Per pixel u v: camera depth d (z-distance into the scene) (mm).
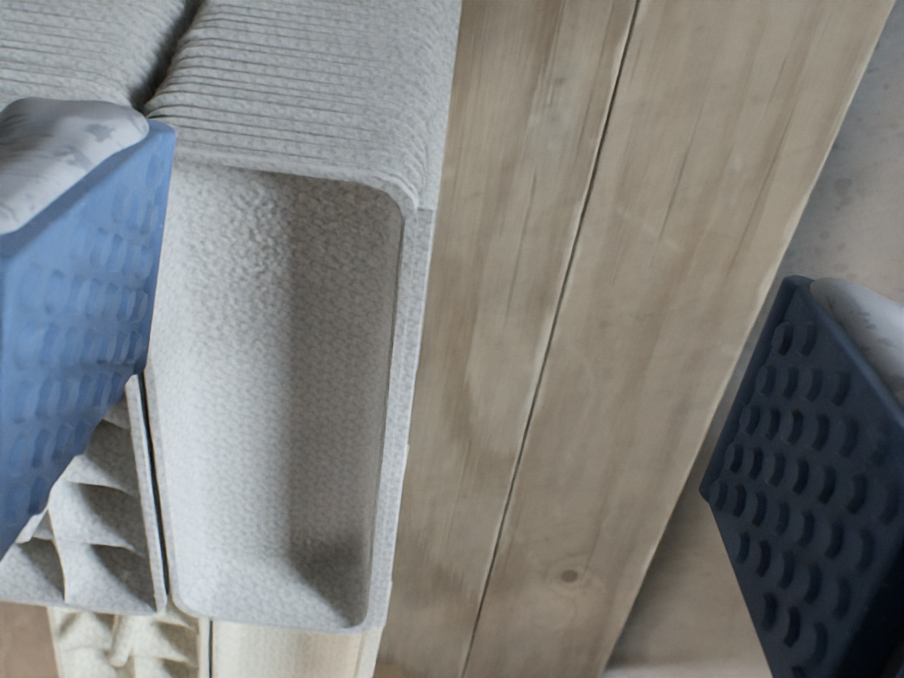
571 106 600
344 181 411
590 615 943
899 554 72
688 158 618
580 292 692
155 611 565
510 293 696
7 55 400
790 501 88
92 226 76
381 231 426
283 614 572
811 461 86
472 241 669
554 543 875
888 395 79
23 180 73
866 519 76
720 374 734
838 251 906
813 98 587
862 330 88
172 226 423
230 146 373
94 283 81
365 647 726
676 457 794
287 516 557
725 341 713
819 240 899
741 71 579
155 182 90
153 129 92
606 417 770
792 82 582
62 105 88
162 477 491
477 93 598
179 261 438
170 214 418
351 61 424
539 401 763
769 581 89
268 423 508
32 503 79
